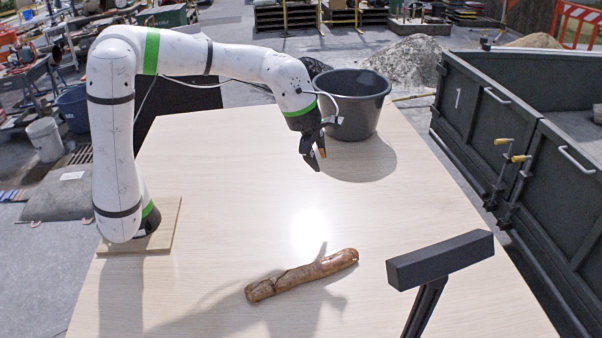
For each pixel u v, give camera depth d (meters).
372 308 0.829
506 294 0.812
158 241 1.033
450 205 1.124
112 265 0.973
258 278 0.928
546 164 1.090
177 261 0.986
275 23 6.464
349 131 1.434
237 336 0.784
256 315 0.832
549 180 1.079
